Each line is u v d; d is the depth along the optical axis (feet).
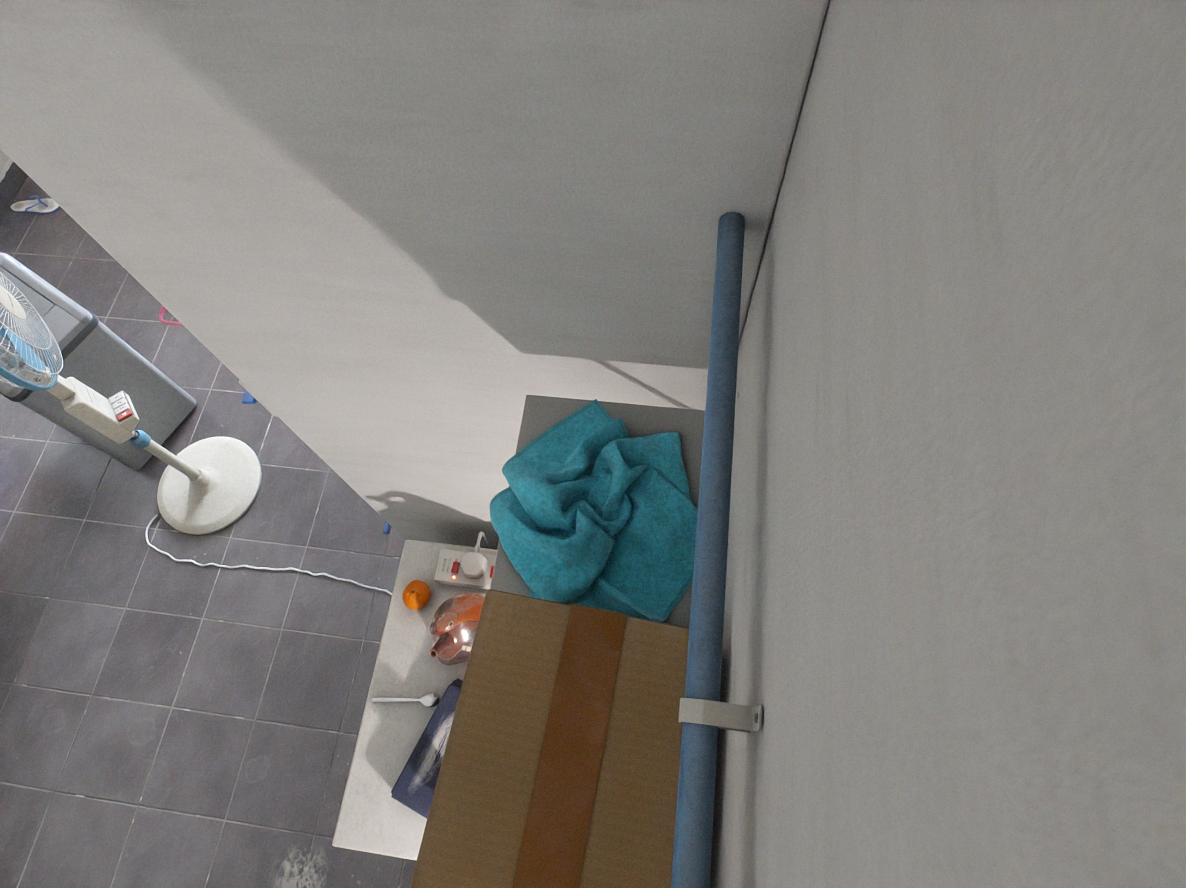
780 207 1.824
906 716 0.647
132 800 7.489
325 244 2.322
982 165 0.598
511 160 1.875
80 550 8.692
